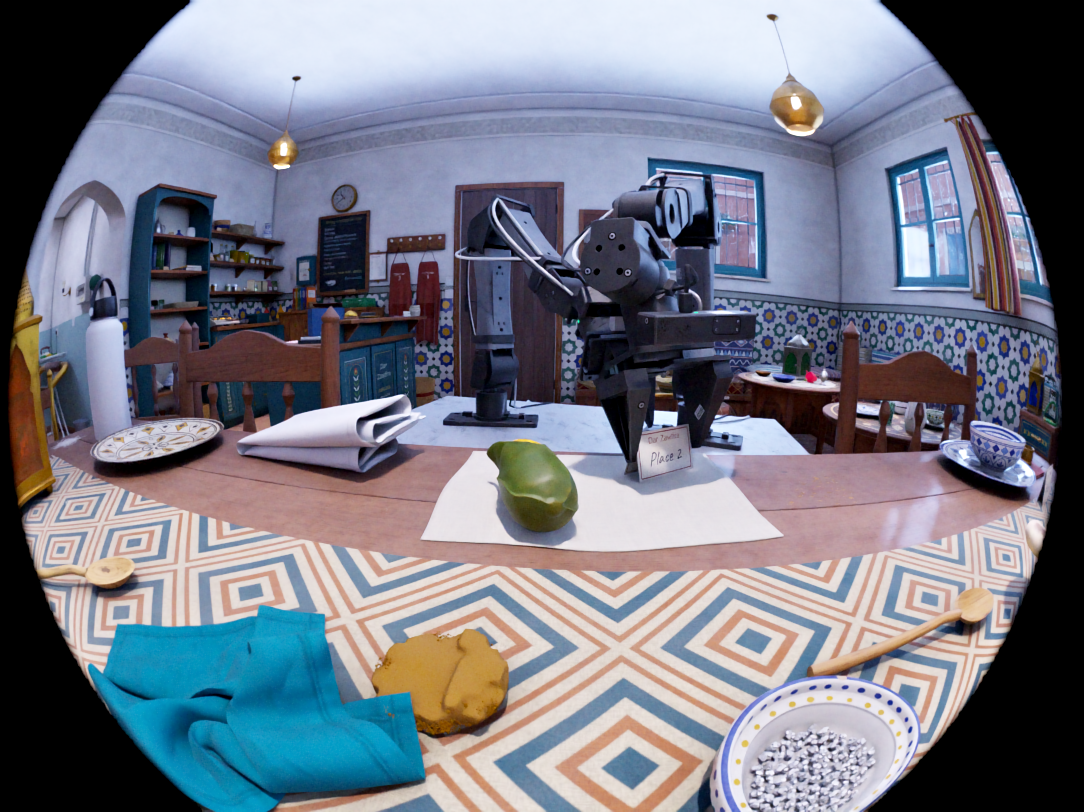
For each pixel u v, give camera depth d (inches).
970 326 69.61
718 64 94.39
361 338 98.63
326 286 158.96
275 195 153.24
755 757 4.47
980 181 45.51
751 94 108.29
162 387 97.73
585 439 30.17
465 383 162.41
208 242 107.42
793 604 8.70
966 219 62.15
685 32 80.96
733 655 7.37
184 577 8.53
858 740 3.84
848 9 40.88
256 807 2.83
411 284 156.37
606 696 6.66
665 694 6.57
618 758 5.21
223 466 17.13
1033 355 40.66
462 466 18.92
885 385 22.95
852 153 114.58
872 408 63.86
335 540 12.05
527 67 109.03
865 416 60.36
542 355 157.70
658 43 89.19
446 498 15.53
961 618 5.32
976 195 50.53
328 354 26.32
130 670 4.14
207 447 19.58
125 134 60.48
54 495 9.55
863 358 122.50
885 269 109.67
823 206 134.82
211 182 113.08
